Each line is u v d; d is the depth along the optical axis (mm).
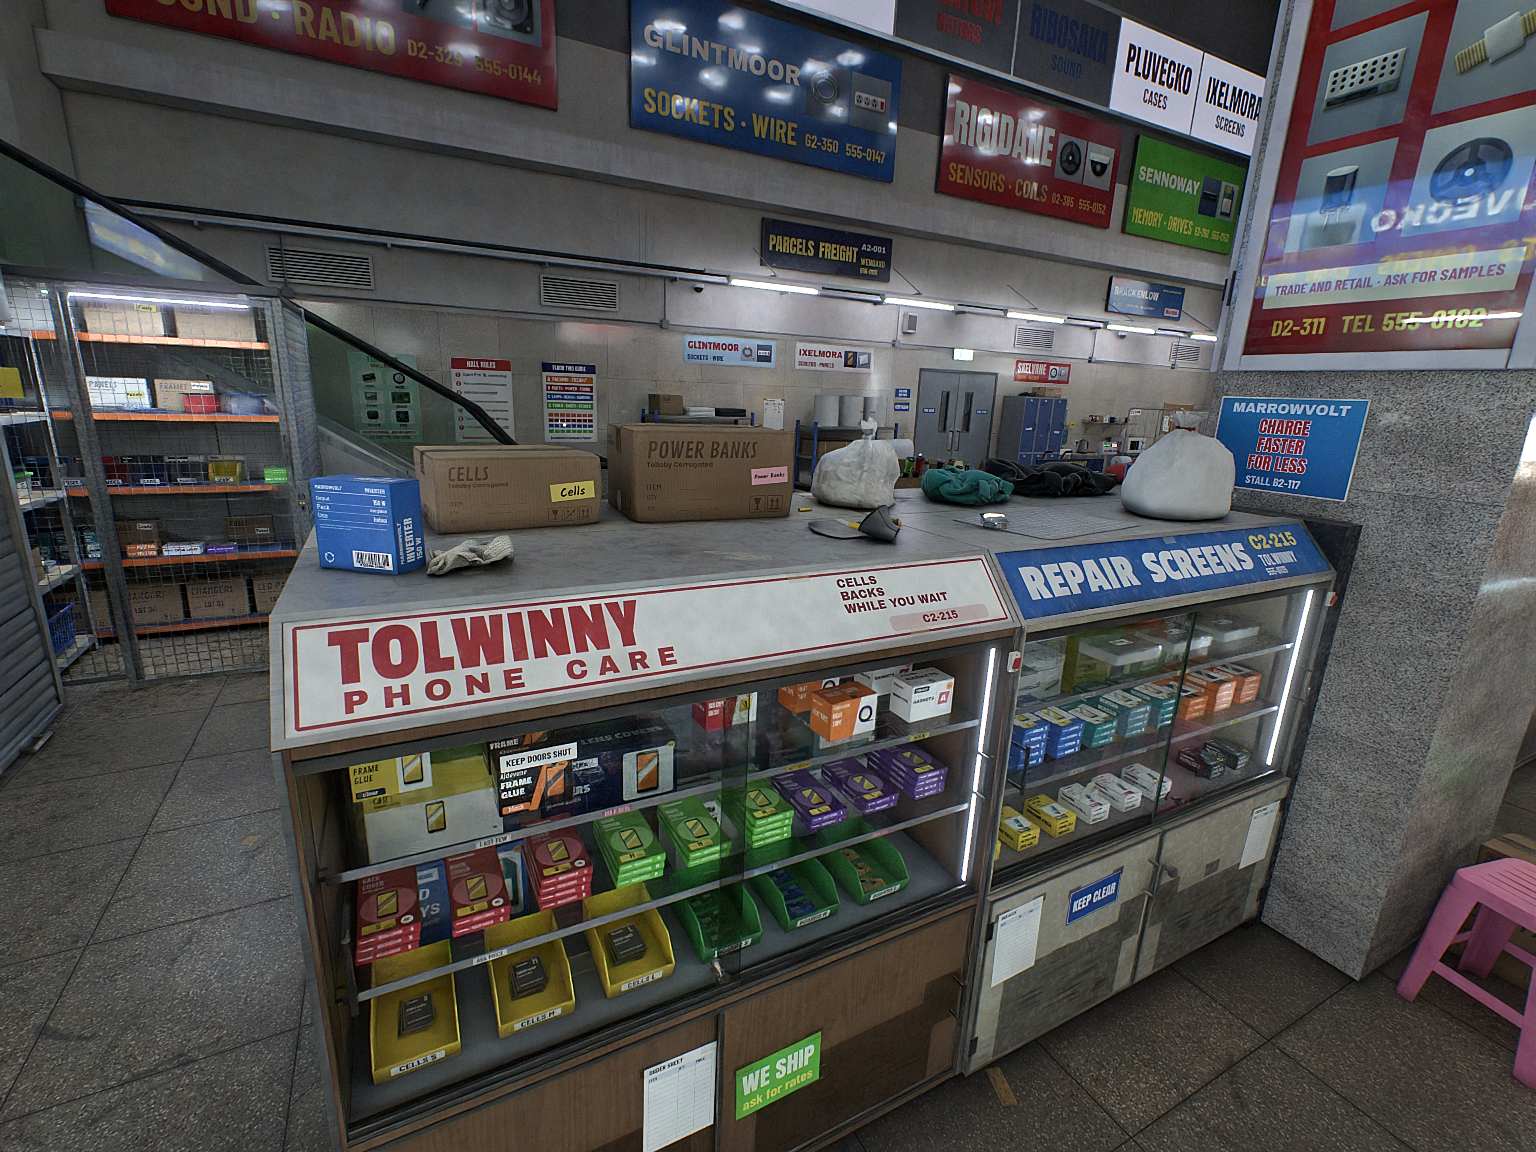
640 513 1656
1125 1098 1780
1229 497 2008
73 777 2986
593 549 1377
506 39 6946
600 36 7380
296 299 6725
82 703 3642
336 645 944
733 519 1756
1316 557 2048
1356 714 2120
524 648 1039
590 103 7488
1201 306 12964
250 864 2501
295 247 6609
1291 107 2094
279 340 3754
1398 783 2042
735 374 9004
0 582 3177
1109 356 12144
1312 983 2161
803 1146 1545
